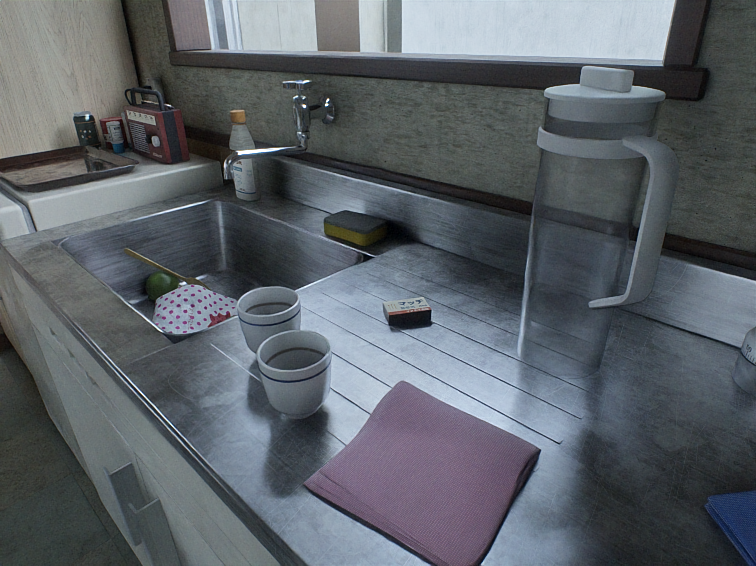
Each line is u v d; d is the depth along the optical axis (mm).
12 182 1054
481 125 774
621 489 415
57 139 1437
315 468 442
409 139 884
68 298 736
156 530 700
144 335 642
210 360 591
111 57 1471
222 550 533
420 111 846
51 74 1379
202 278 1175
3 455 1534
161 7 1321
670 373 552
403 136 891
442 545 367
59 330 800
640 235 419
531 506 403
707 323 604
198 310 956
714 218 596
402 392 486
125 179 1137
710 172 583
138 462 704
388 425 470
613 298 464
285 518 397
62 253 888
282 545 382
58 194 1043
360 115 947
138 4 1403
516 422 489
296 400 470
